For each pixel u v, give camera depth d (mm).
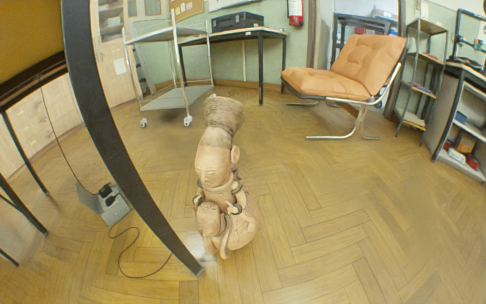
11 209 384
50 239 377
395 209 523
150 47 2314
